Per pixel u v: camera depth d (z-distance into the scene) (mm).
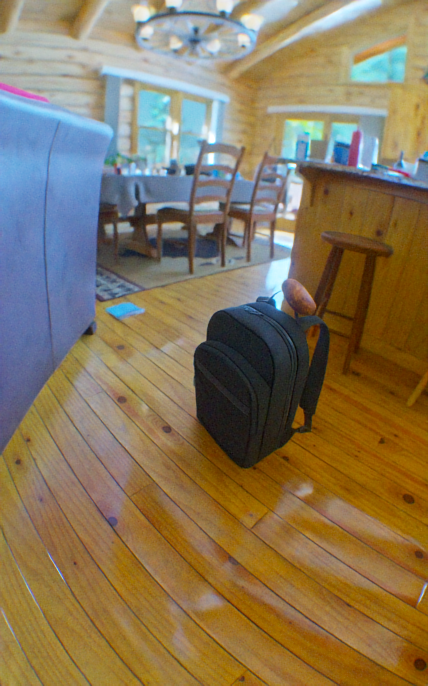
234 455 894
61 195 846
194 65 3372
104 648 417
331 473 894
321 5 2414
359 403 1209
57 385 1130
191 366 1340
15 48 1837
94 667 376
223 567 623
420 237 1238
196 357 906
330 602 544
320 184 1499
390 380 1374
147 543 657
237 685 380
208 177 2446
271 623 505
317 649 447
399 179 1035
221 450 952
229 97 4064
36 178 673
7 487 709
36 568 538
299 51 3472
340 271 1599
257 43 3205
